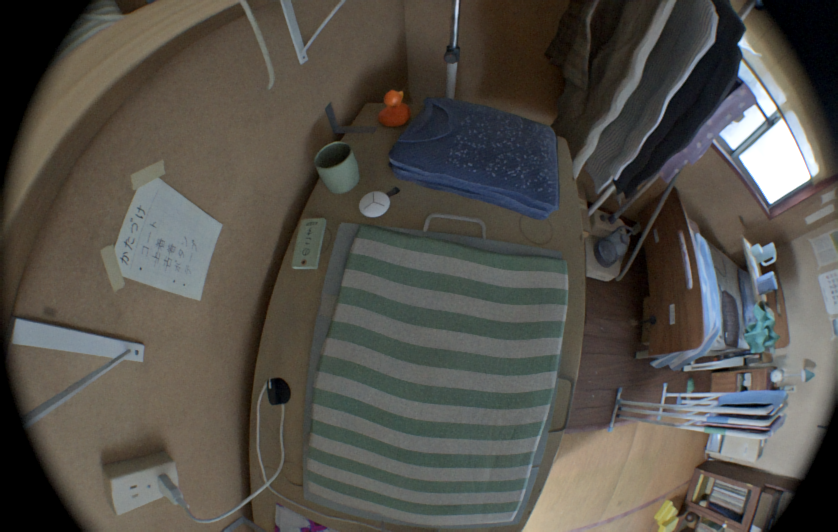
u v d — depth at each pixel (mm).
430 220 388
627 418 812
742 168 356
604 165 530
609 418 918
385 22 430
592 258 1095
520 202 364
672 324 709
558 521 690
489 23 496
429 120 389
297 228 386
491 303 337
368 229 371
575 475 814
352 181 381
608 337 1079
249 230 303
